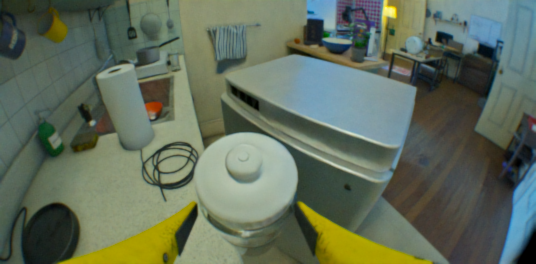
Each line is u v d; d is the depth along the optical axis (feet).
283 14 5.740
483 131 4.717
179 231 0.253
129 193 1.154
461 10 9.015
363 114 1.655
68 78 2.204
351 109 1.751
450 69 11.584
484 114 4.653
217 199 0.309
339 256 0.180
